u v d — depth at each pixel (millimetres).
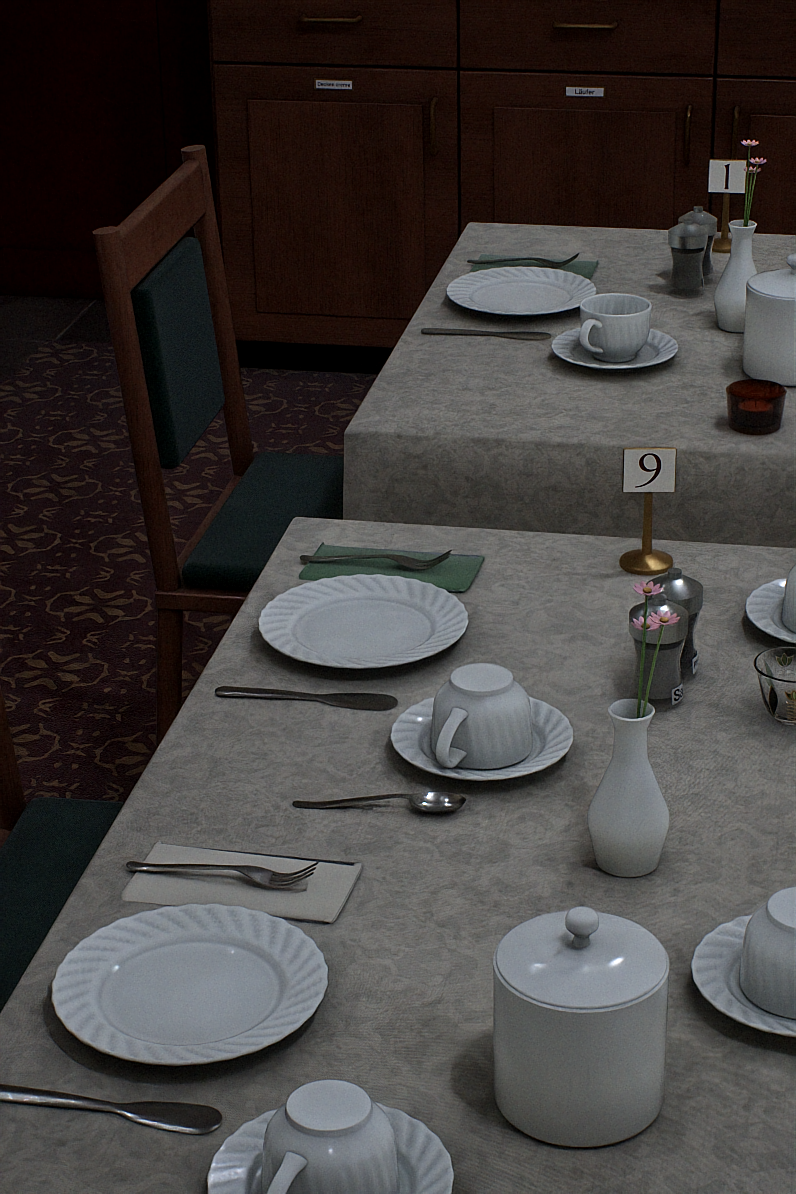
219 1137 1492
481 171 4642
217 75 4664
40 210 5378
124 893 1748
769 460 2521
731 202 4571
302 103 4650
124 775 3431
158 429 2965
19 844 2349
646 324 2742
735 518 2554
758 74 4457
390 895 1744
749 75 4462
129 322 2822
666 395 2677
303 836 1821
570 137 4575
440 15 4527
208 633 3849
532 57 4527
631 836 1734
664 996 1462
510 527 2610
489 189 4655
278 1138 1397
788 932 1572
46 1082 1547
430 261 4742
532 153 4603
